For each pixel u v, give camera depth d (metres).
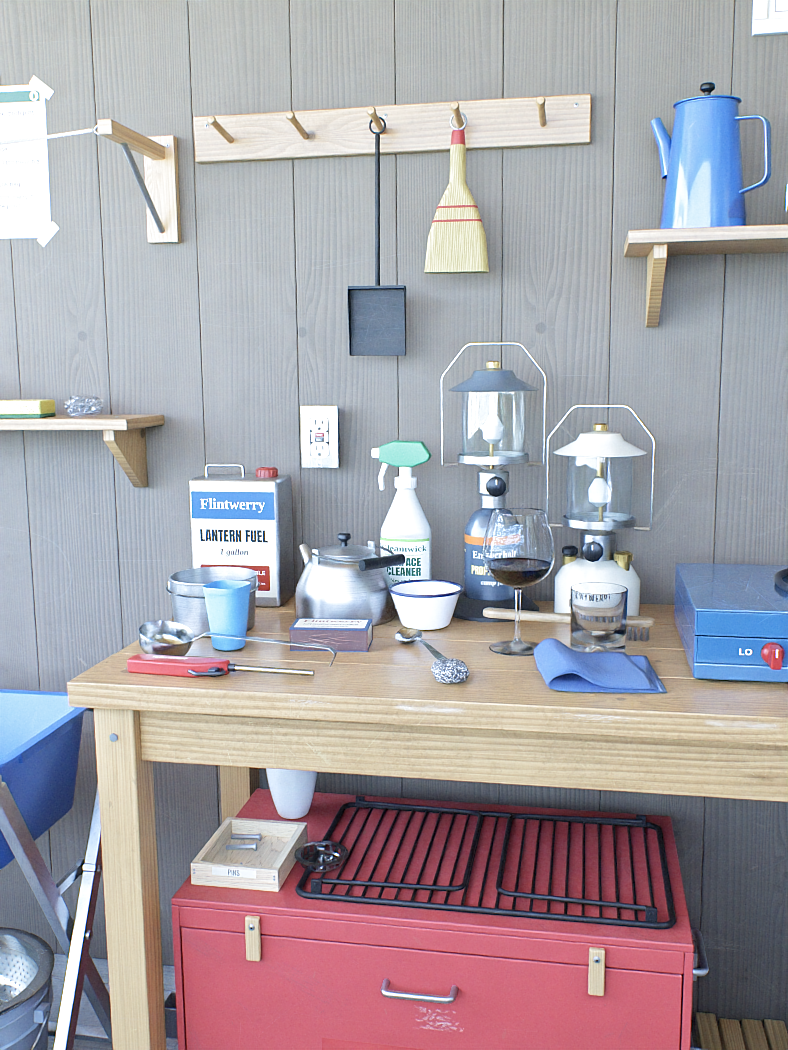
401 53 1.828
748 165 1.750
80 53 1.936
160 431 2.020
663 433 1.843
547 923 1.487
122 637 2.104
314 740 1.437
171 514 2.042
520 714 1.331
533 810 1.862
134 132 1.786
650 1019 1.456
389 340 1.844
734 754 1.330
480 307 1.870
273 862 1.657
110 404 2.032
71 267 2.003
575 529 1.898
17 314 2.039
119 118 1.941
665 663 1.503
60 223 1.994
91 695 1.443
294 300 1.931
